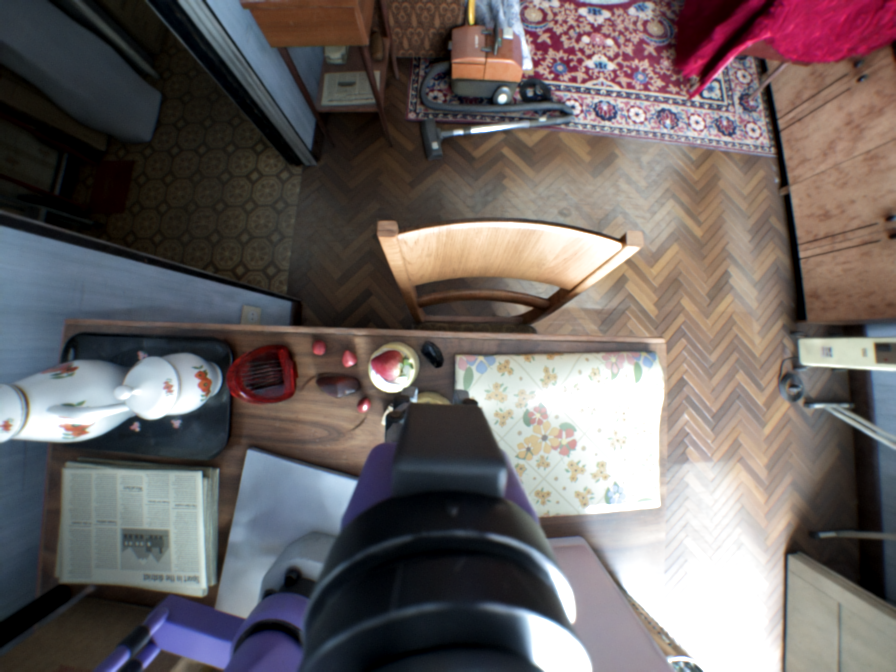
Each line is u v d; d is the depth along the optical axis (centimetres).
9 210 94.3
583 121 121.4
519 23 118.2
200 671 28.7
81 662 24.4
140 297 47.3
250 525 31.6
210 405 33.8
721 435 109.2
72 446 31.5
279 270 111.8
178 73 120.5
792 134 113.9
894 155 84.0
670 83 125.2
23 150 96.7
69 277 36.6
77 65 86.7
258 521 31.6
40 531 33.1
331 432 34.2
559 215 116.9
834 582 88.4
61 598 30.0
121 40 102.3
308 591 25.6
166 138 116.9
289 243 113.0
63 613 28.6
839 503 107.2
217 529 32.5
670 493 106.4
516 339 36.0
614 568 33.2
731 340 113.4
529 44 125.2
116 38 100.4
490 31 98.7
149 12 113.8
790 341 114.1
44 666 23.6
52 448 32.9
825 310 103.3
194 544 30.4
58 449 32.9
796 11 77.4
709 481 107.2
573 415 34.6
